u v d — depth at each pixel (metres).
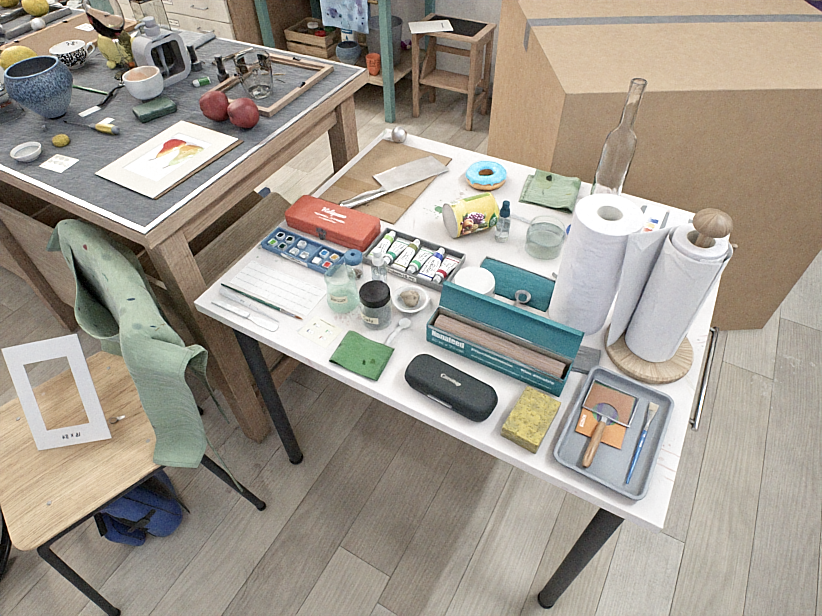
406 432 1.632
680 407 0.832
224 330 1.269
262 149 1.112
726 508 1.436
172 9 2.948
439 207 1.200
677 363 0.869
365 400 1.716
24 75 1.201
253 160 1.099
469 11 2.821
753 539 1.378
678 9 1.534
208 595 1.332
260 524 1.453
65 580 1.362
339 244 1.122
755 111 1.223
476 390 0.823
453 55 3.043
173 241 1.029
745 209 1.445
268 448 1.610
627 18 1.484
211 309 1.009
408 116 2.967
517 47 1.637
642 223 0.774
